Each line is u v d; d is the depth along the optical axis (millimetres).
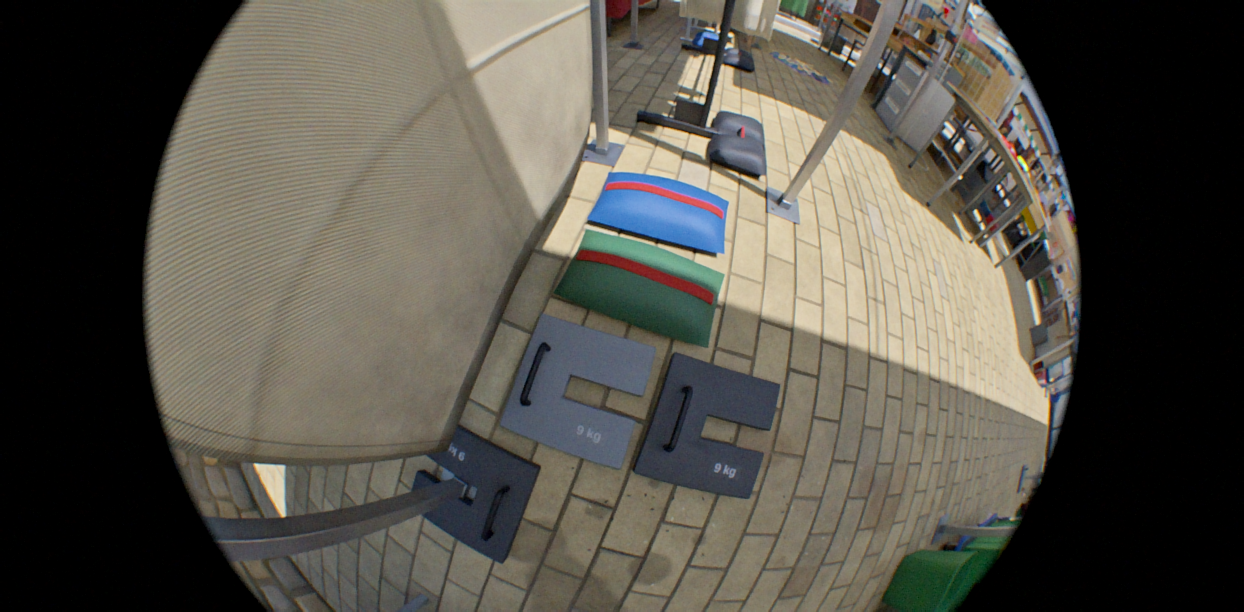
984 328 522
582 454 472
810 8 2732
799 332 591
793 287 646
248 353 76
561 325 577
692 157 835
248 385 72
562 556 402
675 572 378
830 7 2338
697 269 581
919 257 688
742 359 571
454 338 374
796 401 524
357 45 93
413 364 292
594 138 886
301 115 82
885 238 718
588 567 393
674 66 1185
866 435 464
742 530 414
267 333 96
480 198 352
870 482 405
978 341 508
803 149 903
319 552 257
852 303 618
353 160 148
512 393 519
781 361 565
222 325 51
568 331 572
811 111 1068
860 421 483
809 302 627
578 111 548
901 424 455
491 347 591
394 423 265
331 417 165
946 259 690
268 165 71
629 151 845
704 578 365
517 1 219
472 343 428
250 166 55
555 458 495
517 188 437
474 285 398
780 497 434
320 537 93
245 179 55
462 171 297
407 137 197
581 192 771
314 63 67
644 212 646
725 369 533
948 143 877
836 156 907
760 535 403
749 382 519
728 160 779
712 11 528
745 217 731
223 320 52
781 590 317
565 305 630
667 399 513
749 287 642
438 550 378
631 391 521
